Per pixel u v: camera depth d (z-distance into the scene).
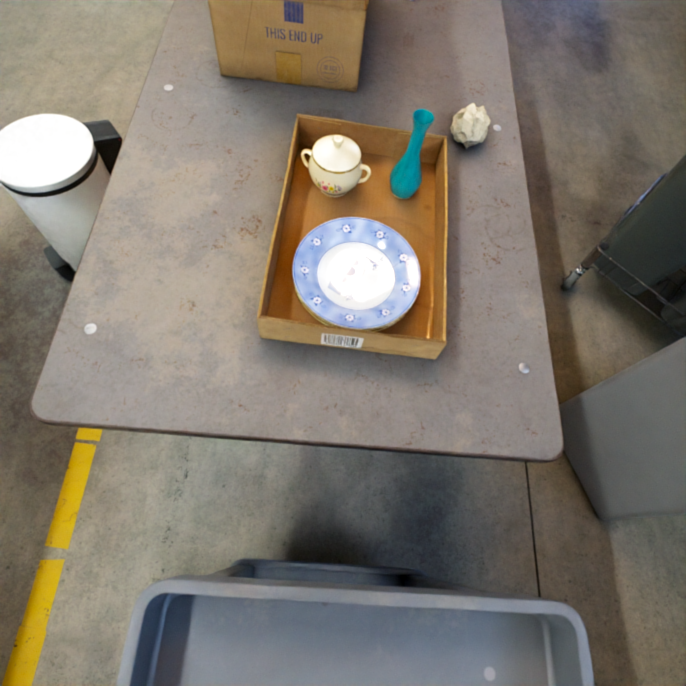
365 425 0.638
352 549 1.247
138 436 1.313
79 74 1.880
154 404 0.622
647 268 1.434
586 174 1.927
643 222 1.349
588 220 1.822
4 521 1.192
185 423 0.615
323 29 0.805
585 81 2.184
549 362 0.707
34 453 1.267
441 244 0.724
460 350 0.701
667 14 2.497
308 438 0.623
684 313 1.443
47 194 1.149
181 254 0.722
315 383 0.656
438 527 1.292
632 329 1.630
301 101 0.890
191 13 0.967
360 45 0.828
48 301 1.456
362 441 0.629
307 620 0.493
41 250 1.529
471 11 1.068
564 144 1.989
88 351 0.643
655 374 1.010
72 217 1.240
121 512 1.228
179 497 1.258
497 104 0.942
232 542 1.225
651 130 2.085
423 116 0.688
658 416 1.032
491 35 1.037
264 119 0.860
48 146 1.164
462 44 1.013
